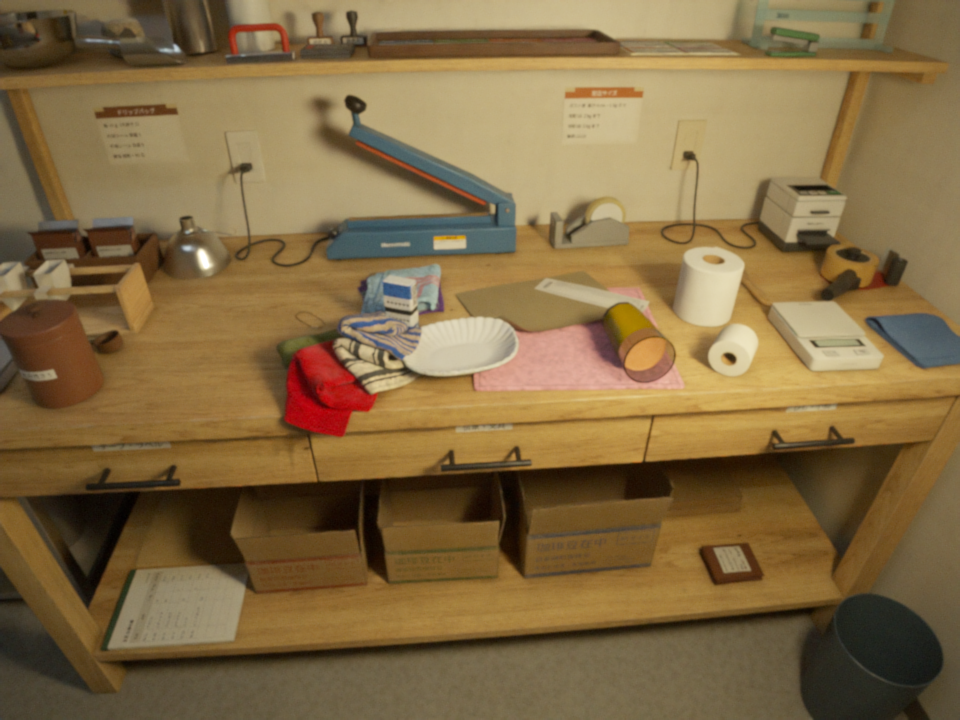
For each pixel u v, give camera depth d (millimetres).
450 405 989
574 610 1446
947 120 1210
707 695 1444
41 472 1025
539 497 1685
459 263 1392
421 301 1184
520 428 1056
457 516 1662
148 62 1073
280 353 1037
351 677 1485
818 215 1388
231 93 1336
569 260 1404
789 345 1127
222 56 1149
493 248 1414
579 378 1040
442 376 1051
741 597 1468
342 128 1401
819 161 1538
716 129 1472
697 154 1497
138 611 1425
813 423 1110
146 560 1546
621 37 1337
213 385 1031
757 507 1696
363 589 1492
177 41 1151
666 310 1227
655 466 1487
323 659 1521
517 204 1541
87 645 1326
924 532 1330
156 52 1054
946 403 1112
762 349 1116
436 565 1472
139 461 1028
